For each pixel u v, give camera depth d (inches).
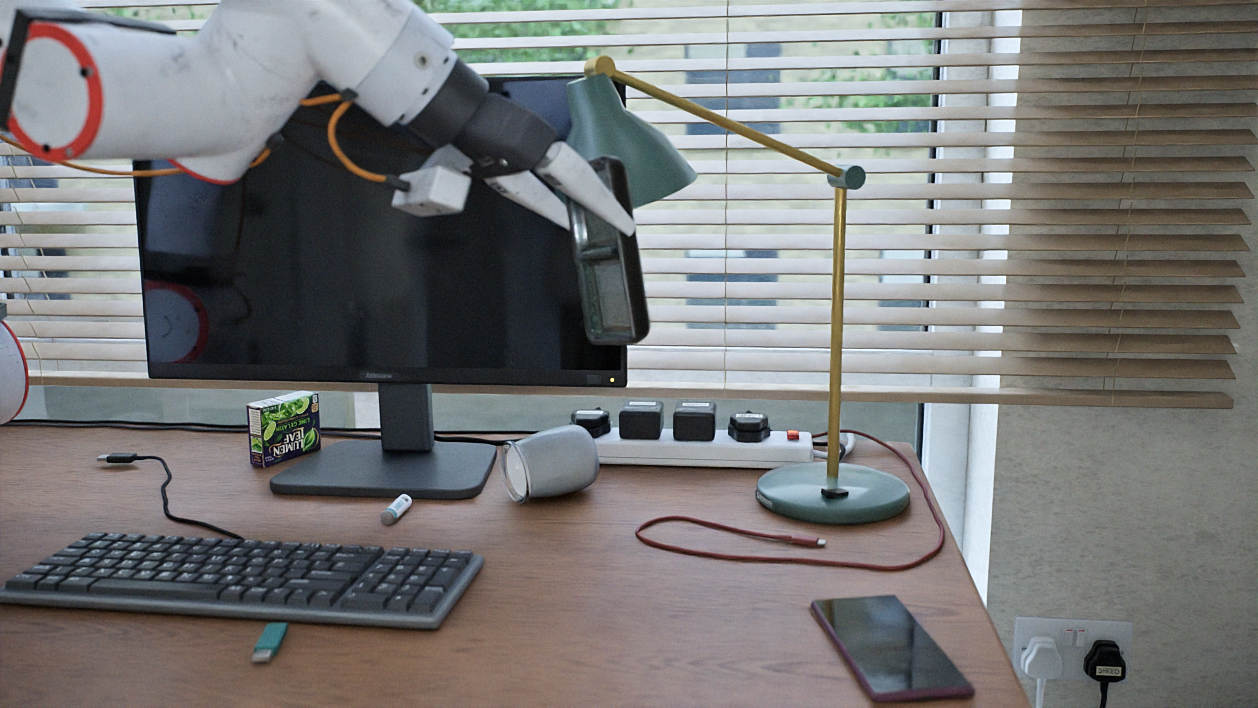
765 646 30.90
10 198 54.86
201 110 26.68
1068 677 54.37
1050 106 48.44
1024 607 54.23
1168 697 54.25
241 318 45.52
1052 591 53.88
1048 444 52.40
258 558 35.88
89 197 54.37
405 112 28.88
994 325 49.66
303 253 44.72
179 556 36.13
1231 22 46.74
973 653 30.35
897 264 50.39
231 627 32.48
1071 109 48.04
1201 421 51.25
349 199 44.11
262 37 27.05
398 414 48.13
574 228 33.50
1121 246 48.45
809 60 49.05
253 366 45.81
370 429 53.89
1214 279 49.86
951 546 38.15
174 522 41.41
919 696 27.67
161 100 25.41
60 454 50.53
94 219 54.66
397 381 45.11
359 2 27.08
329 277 44.74
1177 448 51.65
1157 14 47.86
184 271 45.52
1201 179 49.04
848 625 31.41
